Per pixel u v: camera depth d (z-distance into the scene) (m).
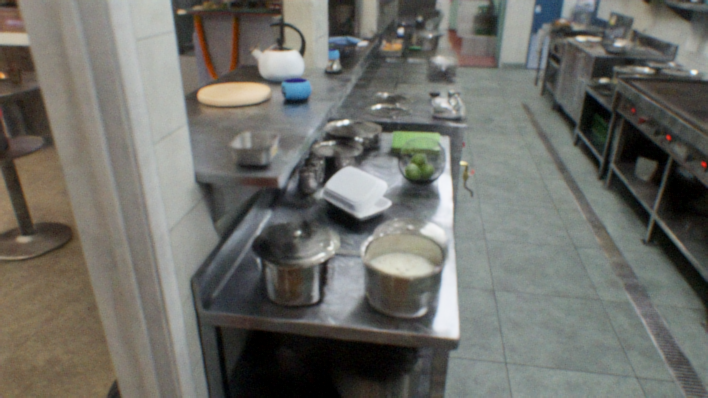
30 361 2.232
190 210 1.180
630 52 4.882
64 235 3.191
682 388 2.137
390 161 2.174
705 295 2.746
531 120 5.736
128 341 1.130
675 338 2.422
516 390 2.118
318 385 1.486
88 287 2.736
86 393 2.073
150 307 1.077
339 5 8.464
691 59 4.300
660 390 2.129
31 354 2.271
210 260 1.261
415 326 1.195
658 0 5.021
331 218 1.688
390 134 2.512
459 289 2.765
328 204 1.784
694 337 2.435
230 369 1.521
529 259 3.055
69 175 0.962
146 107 0.937
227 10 5.433
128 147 0.917
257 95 1.748
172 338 1.116
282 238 1.295
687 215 2.978
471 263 3.005
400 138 2.368
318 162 1.909
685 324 2.522
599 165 4.493
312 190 1.866
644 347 2.367
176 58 1.064
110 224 0.983
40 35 0.849
